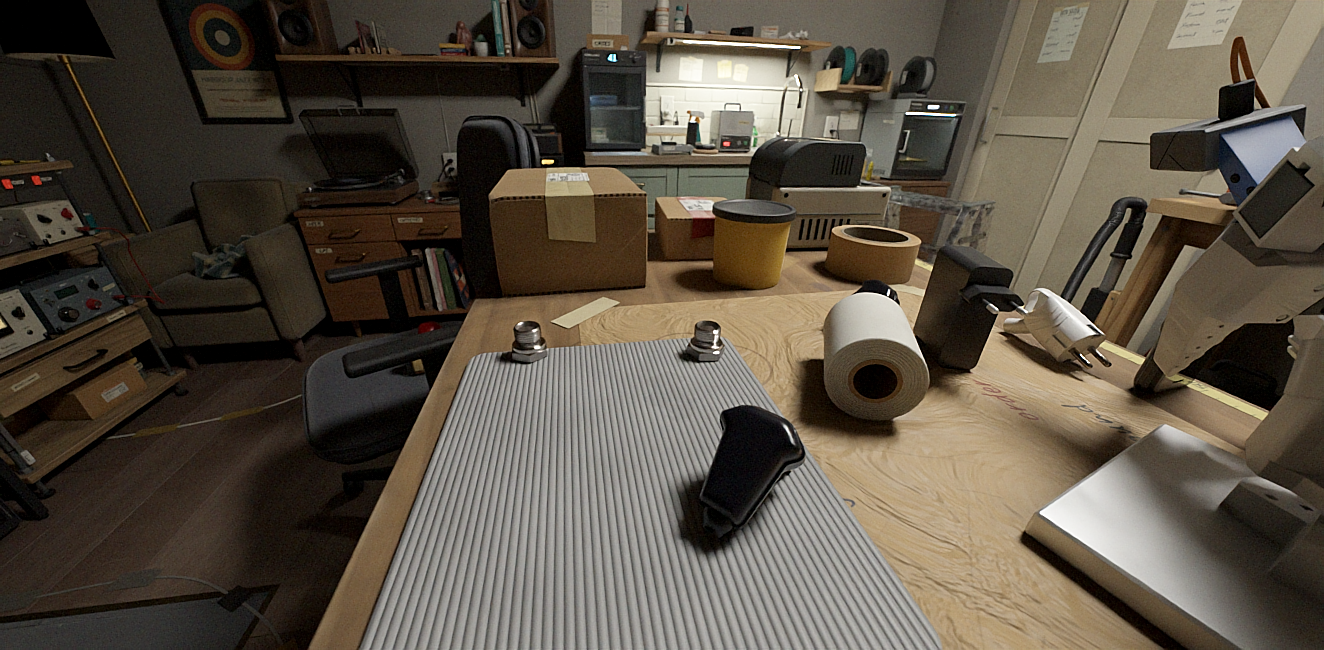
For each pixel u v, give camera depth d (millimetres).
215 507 1205
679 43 2122
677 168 1903
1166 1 1426
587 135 1944
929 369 327
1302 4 1136
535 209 414
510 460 232
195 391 1717
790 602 164
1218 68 1318
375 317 2067
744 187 1999
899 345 244
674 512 202
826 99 2411
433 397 290
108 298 1424
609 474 224
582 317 405
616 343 352
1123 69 1561
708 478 190
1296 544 153
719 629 155
